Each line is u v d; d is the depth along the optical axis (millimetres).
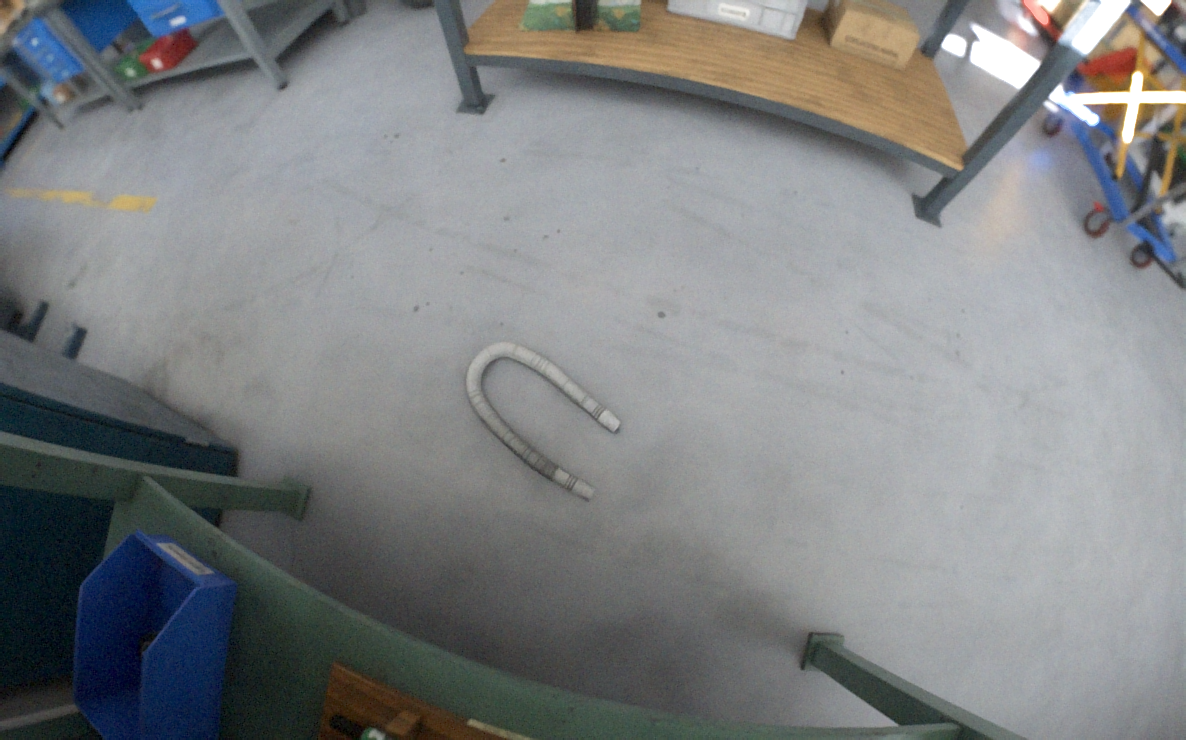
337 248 982
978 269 979
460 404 847
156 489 374
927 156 860
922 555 731
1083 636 609
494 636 695
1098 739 478
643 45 939
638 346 890
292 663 320
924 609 690
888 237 1001
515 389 859
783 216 1012
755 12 934
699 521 772
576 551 754
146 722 188
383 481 791
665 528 768
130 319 924
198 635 279
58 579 322
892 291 944
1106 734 476
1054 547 707
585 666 679
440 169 1065
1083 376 865
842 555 741
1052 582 676
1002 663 622
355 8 1395
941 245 1001
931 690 623
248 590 344
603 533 765
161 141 1242
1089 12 358
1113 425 809
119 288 968
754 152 1089
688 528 768
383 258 968
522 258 962
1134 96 741
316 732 295
